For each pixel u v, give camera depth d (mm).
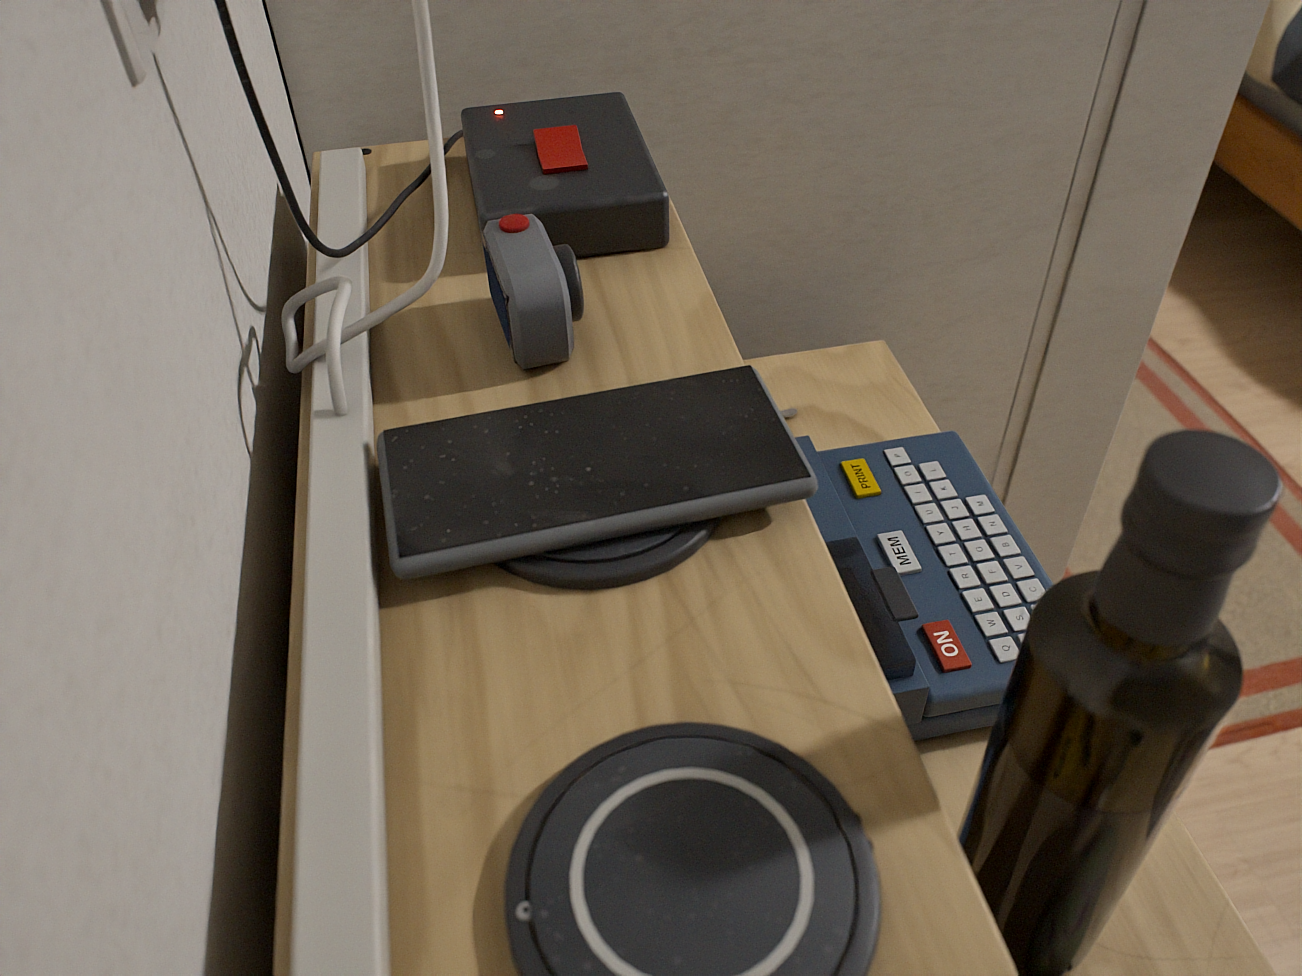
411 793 314
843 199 807
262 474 440
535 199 505
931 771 543
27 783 202
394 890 292
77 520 244
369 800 296
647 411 408
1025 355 957
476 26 669
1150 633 293
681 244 531
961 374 953
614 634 355
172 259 356
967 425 998
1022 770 341
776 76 731
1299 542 1871
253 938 328
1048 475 1070
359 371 438
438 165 410
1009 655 543
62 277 258
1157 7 755
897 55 739
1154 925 484
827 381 774
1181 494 265
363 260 501
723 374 424
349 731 313
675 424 402
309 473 394
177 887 271
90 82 301
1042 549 1149
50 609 223
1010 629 557
